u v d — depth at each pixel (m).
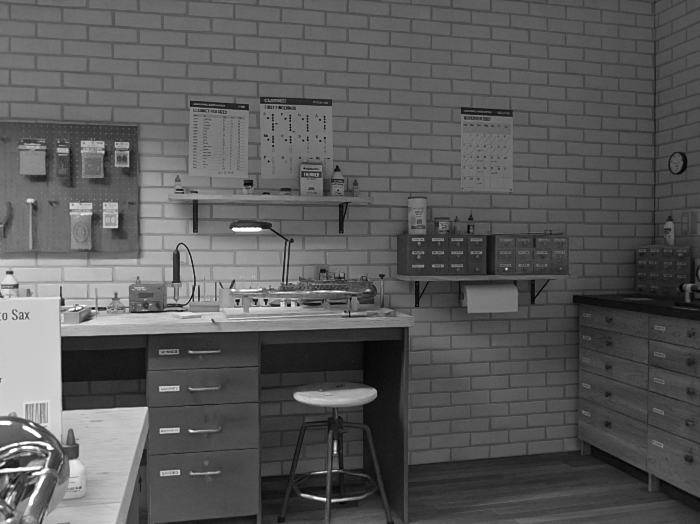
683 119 3.544
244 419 2.558
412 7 3.410
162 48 3.124
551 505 2.903
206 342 2.519
